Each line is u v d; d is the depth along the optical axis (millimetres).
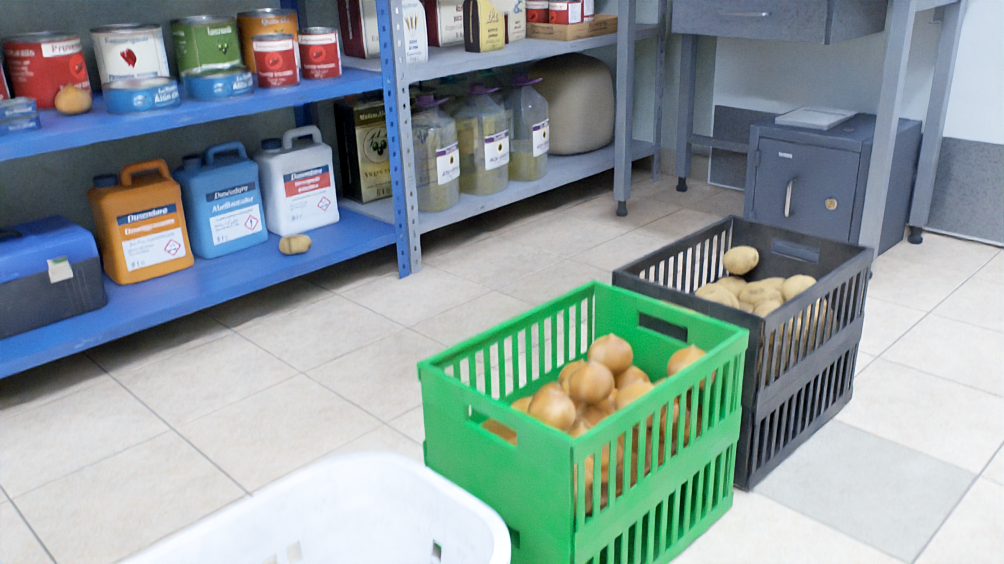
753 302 1619
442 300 2180
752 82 2769
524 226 2690
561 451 1012
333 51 2058
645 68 3116
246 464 1537
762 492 1415
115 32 1877
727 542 1305
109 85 1780
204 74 1871
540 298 2172
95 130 1650
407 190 2256
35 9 1917
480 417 1316
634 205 2849
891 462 1479
